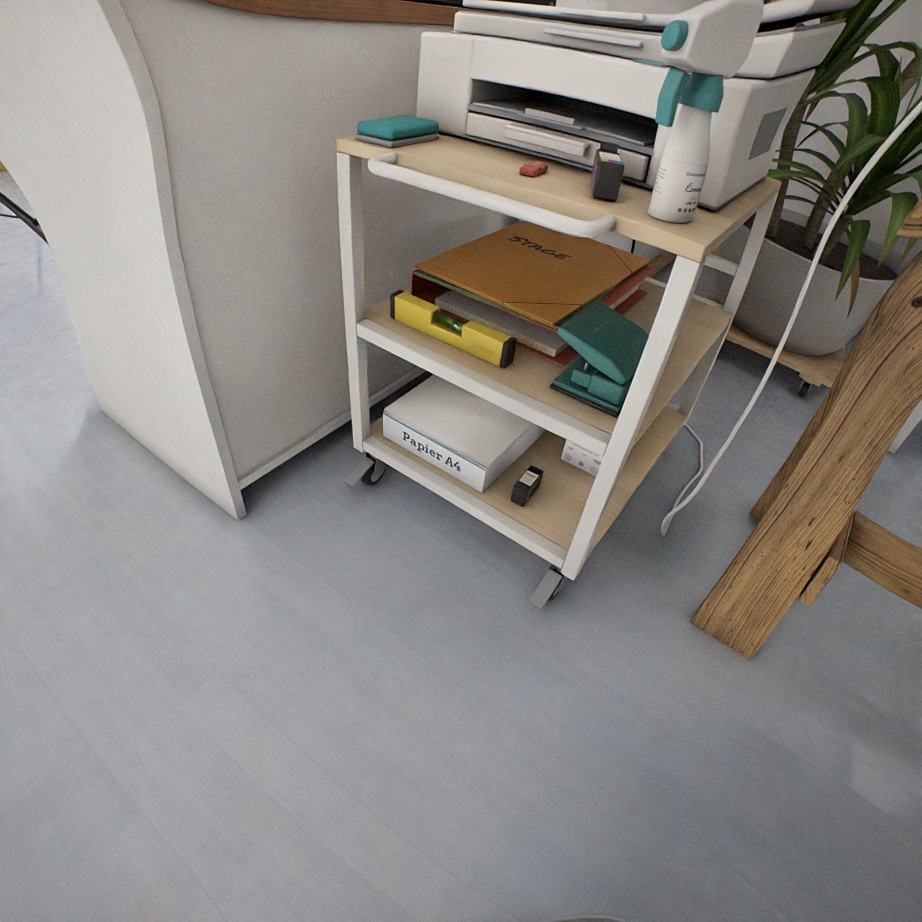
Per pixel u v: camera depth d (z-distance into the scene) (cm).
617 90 50.5
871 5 99.6
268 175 65.3
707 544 95.1
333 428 99.7
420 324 75.6
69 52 50.1
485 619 80.6
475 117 61.2
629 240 147.1
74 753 60.6
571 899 54.7
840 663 78.5
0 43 56.6
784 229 136.9
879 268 124.9
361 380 83.7
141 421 94.7
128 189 57.2
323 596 81.3
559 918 32.1
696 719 71.7
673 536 95.8
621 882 56.1
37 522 85.9
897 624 84.4
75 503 89.9
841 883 58.2
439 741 67.6
